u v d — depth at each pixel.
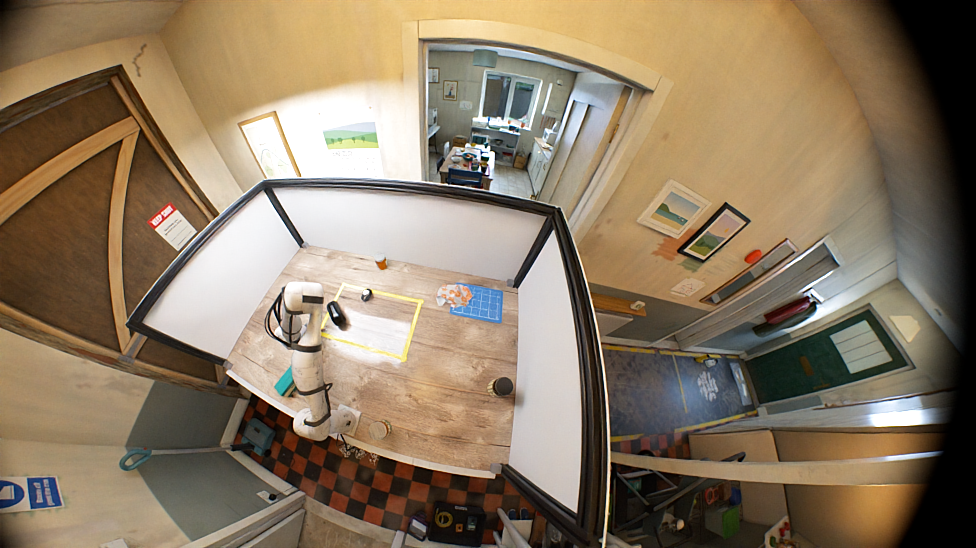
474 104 3.678
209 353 0.646
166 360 0.680
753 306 0.873
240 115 0.605
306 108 0.611
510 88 3.330
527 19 0.309
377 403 0.763
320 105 0.603
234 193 1.011
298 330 0.558
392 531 0.848
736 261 0.620
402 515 0.936
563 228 0.651
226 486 0.560
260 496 0.657
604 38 0.283
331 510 0.882
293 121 0.659
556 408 0.474
